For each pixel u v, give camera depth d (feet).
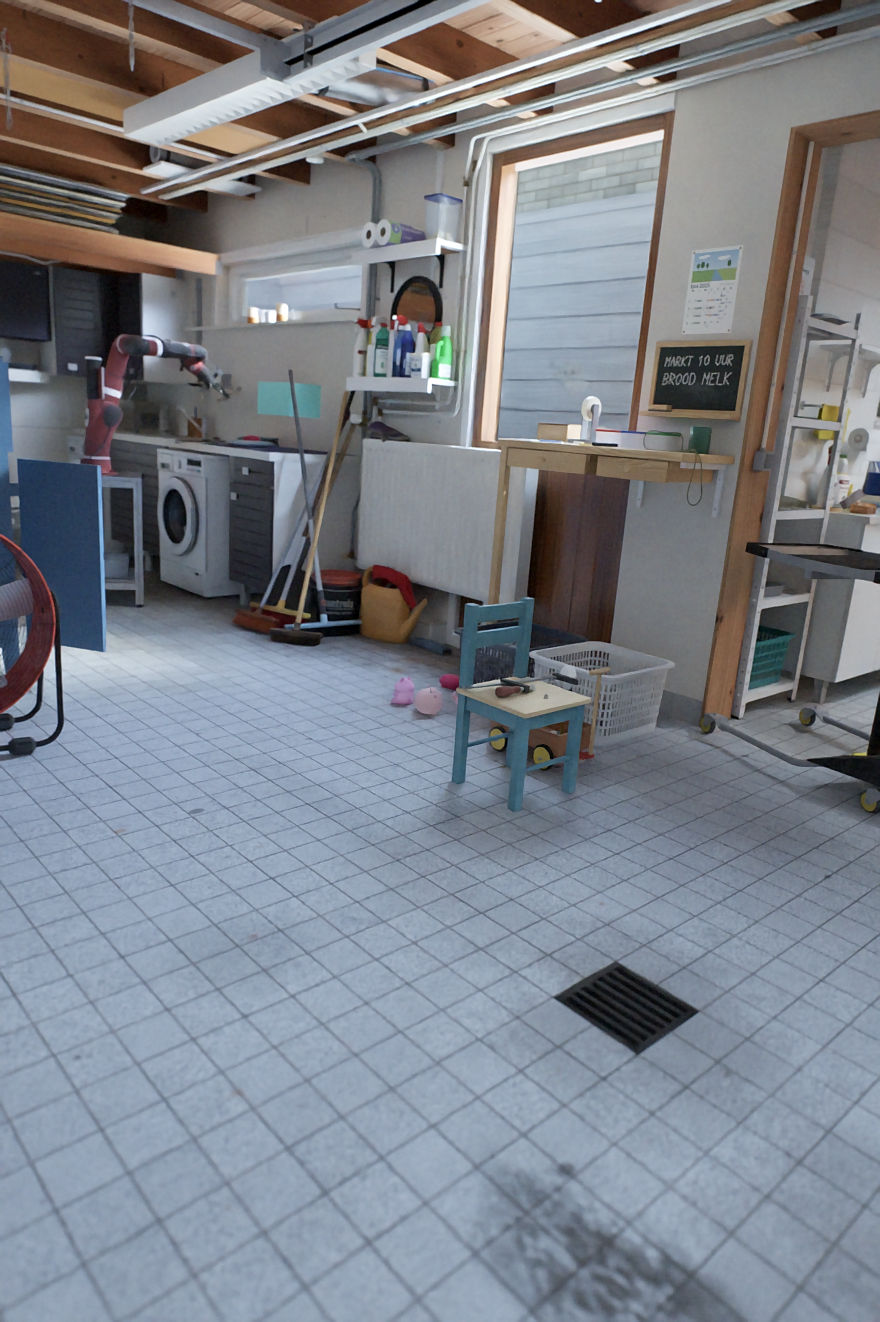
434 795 8.846
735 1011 5.793
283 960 5.995
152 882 6.861
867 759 9.311
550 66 10.244
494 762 9.836
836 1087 5.162
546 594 13.490
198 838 7.615
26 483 10.976
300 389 15.230
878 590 12.952
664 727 11.459
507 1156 4.506
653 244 11.292
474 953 6.229
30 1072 4.842
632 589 12.120
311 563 14.689
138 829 7.701
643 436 11.684
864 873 7.836
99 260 19.075
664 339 11.272
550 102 11.277
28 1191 4.115
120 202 17.415
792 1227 4.210
